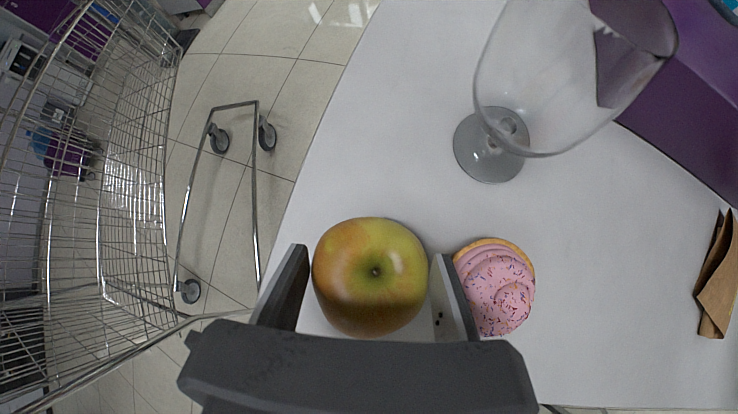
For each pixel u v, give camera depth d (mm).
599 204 166
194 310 1013
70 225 1276
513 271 122
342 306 112
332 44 1107
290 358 58
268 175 1049
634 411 671
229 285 1007
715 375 108
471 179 181
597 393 141
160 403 971
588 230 165
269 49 1154
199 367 50
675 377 124
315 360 59
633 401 131
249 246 1018
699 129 104
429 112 192
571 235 166
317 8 1162
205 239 1050
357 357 61
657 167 160
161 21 1088
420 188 185
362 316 111
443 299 104
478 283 122
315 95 1075
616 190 165
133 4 818
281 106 1089
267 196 1036
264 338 62
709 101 81
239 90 1138
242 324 65
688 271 140
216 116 1135
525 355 158
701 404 106
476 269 128
